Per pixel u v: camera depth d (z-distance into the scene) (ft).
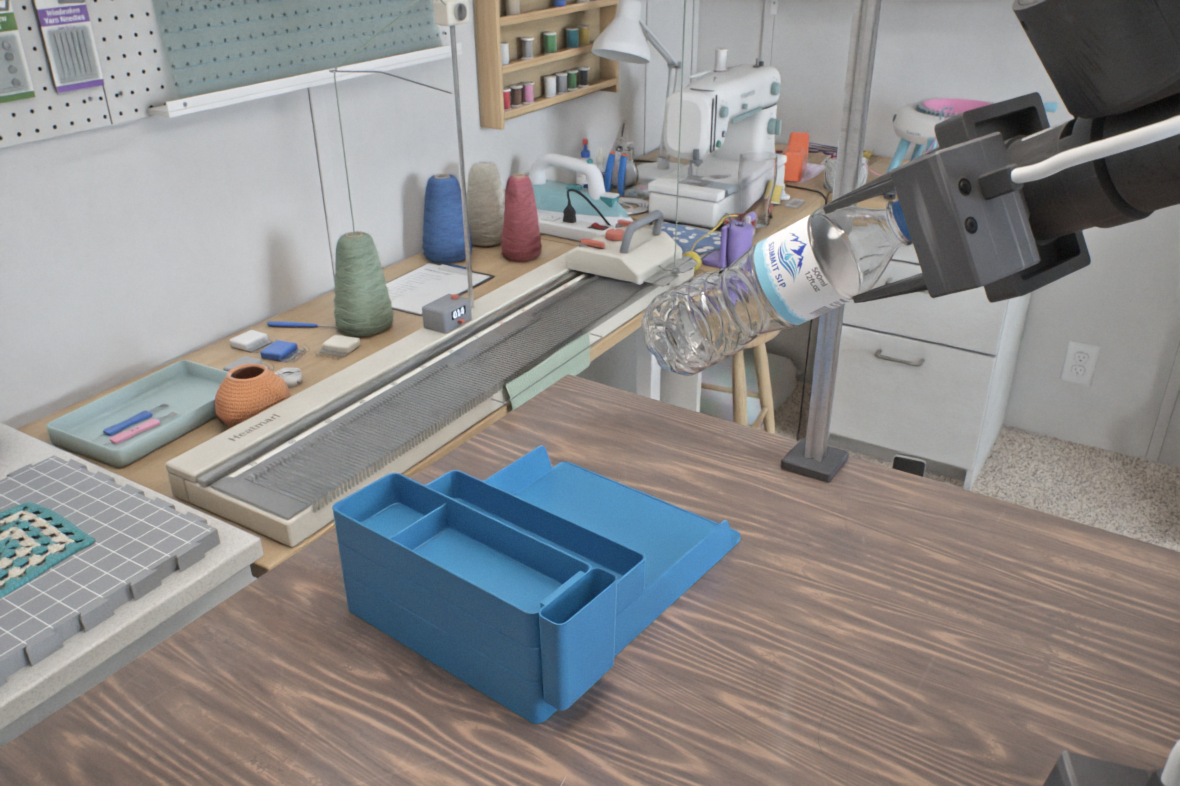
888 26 8.615
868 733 2.567
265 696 2.697
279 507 3.770
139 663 2.814
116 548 3.333
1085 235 8.450
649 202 7.272
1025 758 2.490
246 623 2.963
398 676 2.761
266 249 5.692
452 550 2.834
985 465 8.867
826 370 3.523
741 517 3.439
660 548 3.253
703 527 3.357
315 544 3.314
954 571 3.164
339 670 2.784
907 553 3.250
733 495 3.562
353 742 2.550
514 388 4.732
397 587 2.770
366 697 2.691
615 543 2.877
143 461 4.332
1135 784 1.112
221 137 5.249
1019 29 8.089
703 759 2.494
